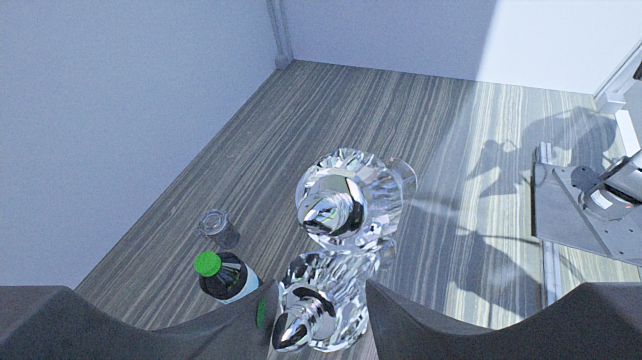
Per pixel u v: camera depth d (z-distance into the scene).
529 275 0.460
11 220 0.429
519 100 0.728
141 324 0.488
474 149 0.643
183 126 0.683
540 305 0.431
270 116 0.818
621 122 0.643
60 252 0.505
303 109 0.820
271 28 0.902
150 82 0.575
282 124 0.788
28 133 0.420
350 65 0.939
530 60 0.706
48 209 0.470
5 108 0.390
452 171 0.612
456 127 0.695
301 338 0.113
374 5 0.757
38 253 0.474
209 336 0.060
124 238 0.608
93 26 0.458
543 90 0.741
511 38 0.685
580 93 0.716
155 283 0.533
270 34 0.906
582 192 0.503
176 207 0.645
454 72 0.811
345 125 0.752
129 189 0.597
